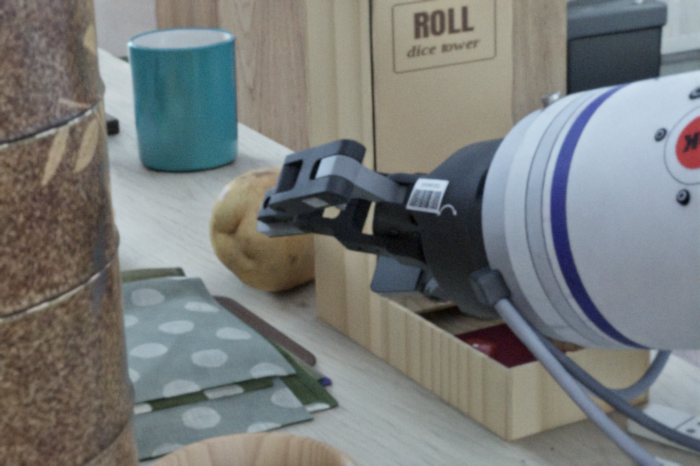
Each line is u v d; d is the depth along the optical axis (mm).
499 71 854
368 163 839
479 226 628
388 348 857
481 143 664
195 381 818
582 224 564
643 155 544
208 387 813
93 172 535
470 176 642
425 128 841
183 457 689
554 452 753
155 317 895
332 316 910
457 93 845
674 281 537
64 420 531
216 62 1204
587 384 595
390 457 754
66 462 534
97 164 539
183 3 3575
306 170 687
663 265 538
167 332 873
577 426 779
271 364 838
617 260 554
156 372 823
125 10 3731
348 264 881
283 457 701
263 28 3453
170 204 1147
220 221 948
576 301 581
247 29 3437
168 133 1212
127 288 926
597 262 562
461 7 832
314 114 885
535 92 3813
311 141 894
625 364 789
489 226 609
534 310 610
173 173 1223
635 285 553
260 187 945
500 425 768
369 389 829
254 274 943
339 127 861
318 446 690
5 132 492
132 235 1083
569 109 597
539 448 757
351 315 889
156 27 3776
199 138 1214
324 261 907
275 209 706
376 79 819
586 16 3911
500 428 769
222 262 959
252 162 1245
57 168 512
